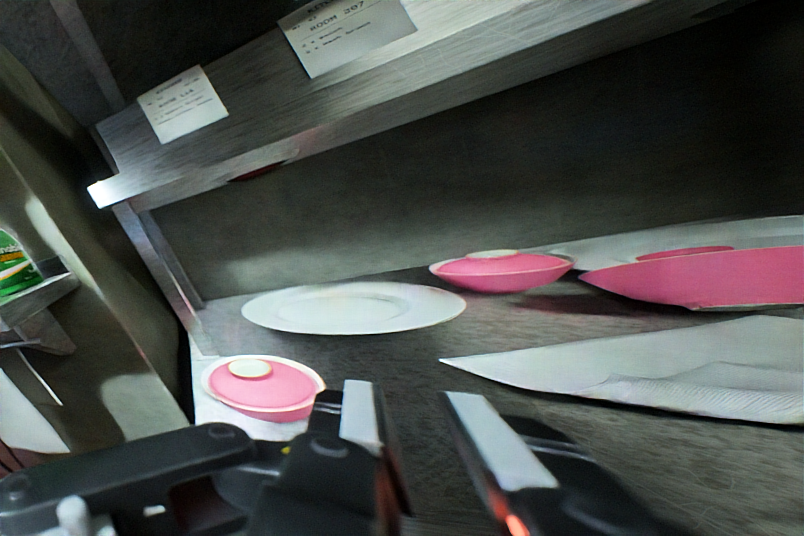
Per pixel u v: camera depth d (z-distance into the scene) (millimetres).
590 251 387
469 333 316
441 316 339
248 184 573
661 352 227
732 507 139
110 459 58
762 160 369
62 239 324
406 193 500
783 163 365
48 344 347
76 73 425
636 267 258
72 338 397
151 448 60
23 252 284
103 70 368
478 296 382
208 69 294
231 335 488
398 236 533
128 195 339
